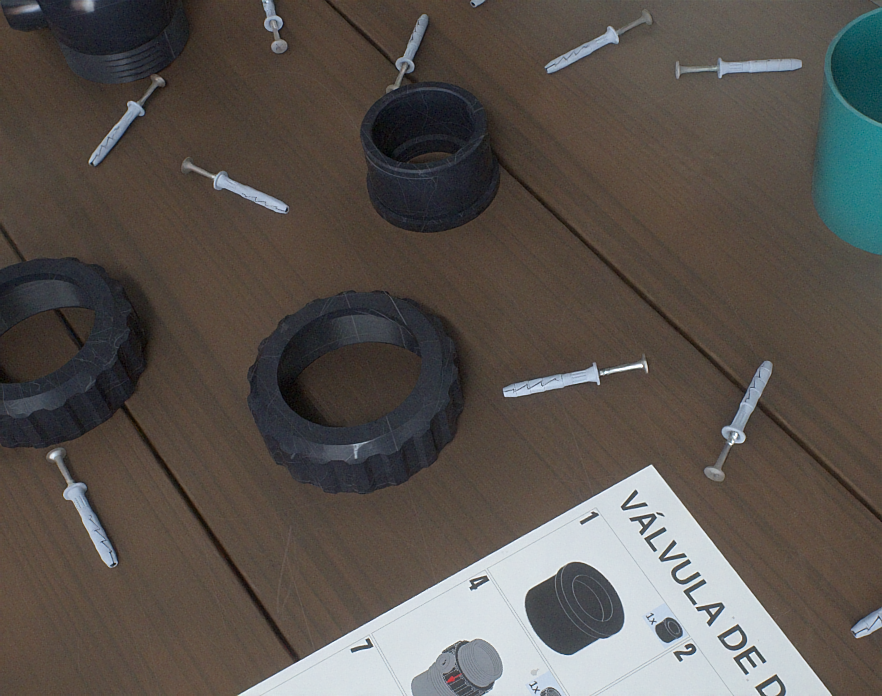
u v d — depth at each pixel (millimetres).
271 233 655
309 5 752
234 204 669
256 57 731
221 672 523
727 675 500
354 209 658
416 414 545
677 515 541
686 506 543
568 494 552
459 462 567
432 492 560
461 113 649
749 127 662
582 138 670
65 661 533
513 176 665
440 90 644
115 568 555
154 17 707
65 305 640
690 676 501
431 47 721
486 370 593
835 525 531
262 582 544
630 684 502
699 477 551
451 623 524
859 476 543
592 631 516
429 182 619
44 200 684
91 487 579
